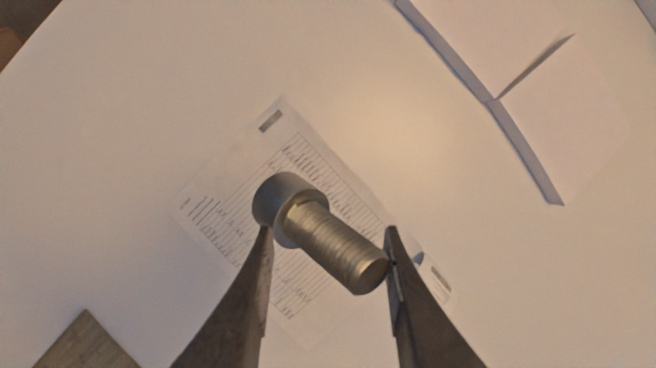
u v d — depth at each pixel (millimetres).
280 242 167
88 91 480
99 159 487
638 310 546
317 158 501
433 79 502
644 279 543
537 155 475
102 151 486
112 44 477
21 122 476
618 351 550
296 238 159
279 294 508
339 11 490
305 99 496
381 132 503
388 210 510
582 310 538
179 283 503
